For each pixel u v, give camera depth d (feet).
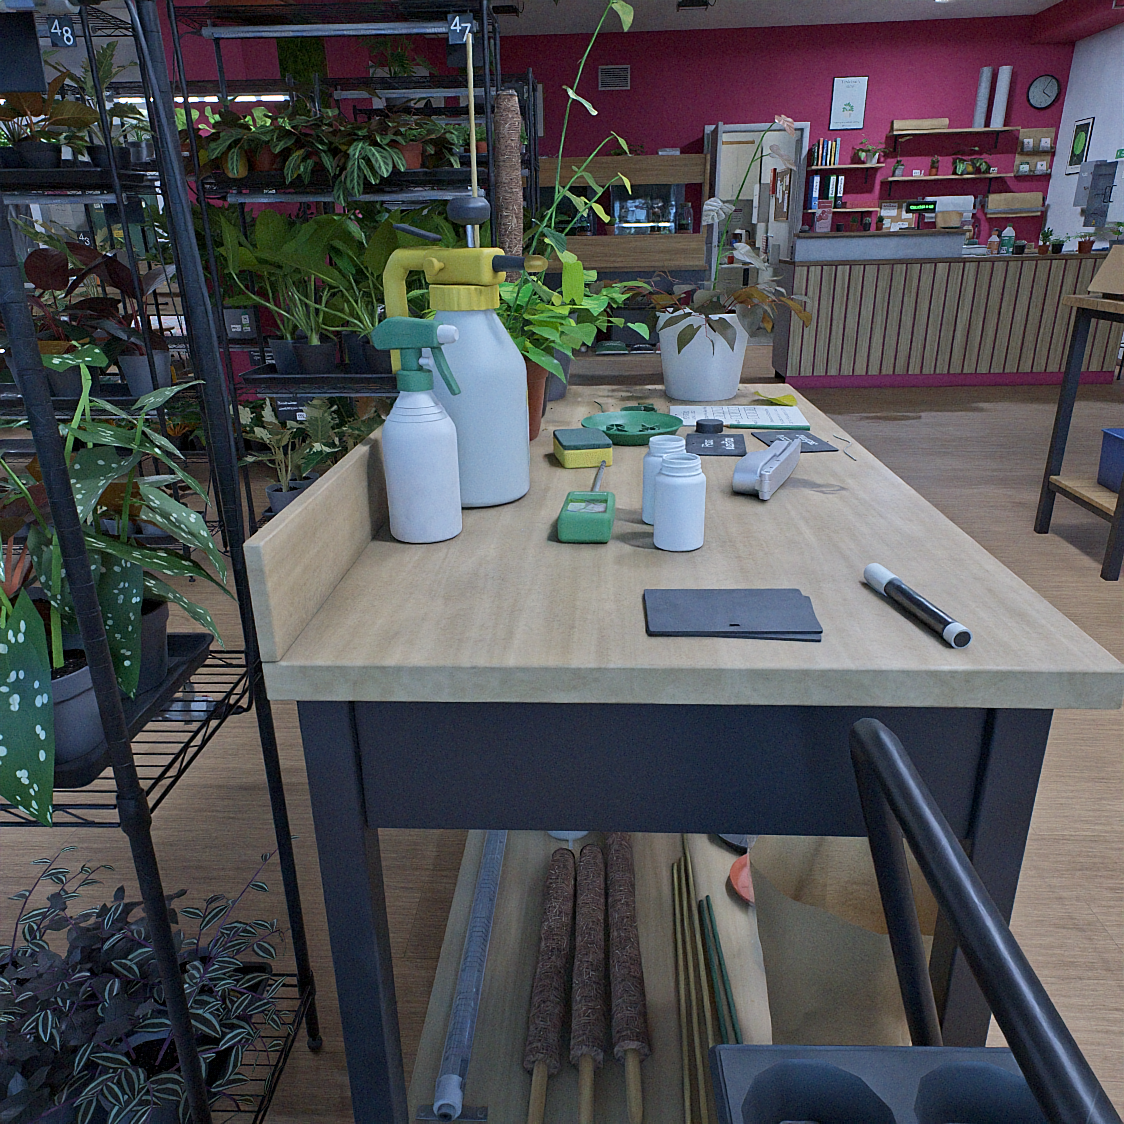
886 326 21.280
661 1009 3.637
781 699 2.009
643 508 2.951
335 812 2.248
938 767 2.147
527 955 3.916
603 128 27.960
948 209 27.868
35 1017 3.640
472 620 2.242
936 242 20.613
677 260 21.749
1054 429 11.009
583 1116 3.109
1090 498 10.198
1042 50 26.650
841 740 2.134
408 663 2.029
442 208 13.361
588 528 2.747
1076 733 6.977
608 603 2.329
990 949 1.172
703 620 2.178
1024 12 26.052
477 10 8.658
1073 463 14.664
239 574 3.481
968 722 2.098
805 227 20.595
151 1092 3.191
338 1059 4.347
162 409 9.631
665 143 28.025
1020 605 2.270
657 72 27.328
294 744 7.017
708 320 4.786
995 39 26.602
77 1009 3.559
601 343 23.504
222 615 9.436
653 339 28.827
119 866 5.708
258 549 1.939
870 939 2.579
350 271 9.565
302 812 6.190
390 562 2.651
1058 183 27.380
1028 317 21.047
